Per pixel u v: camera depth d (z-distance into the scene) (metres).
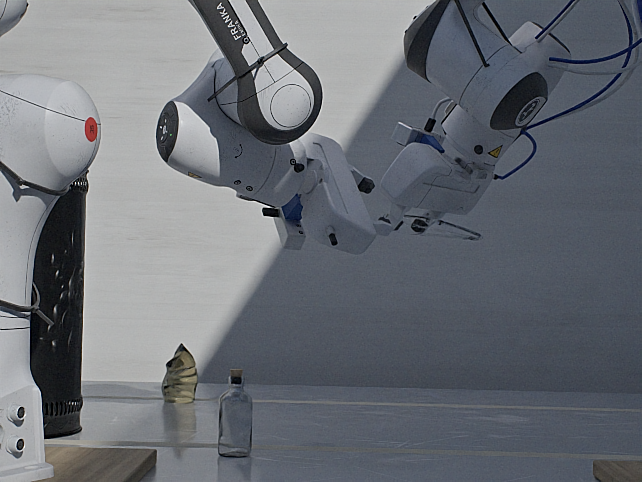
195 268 2.477
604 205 2.474
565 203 2.474
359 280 2.474
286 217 1.535
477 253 2.473
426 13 1.451
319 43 2.486
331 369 2.470
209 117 1.408
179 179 2.482
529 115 1.469
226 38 1.301
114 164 2.484
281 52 1.326
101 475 1.165
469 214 2.475
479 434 1.639
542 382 2.466
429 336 2.470
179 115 1.390
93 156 1.162
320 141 1.584
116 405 1.883
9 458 1.136
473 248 2.474
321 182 1.499
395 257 2.474
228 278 2.476
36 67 2.490
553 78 1.504
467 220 2.475
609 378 2.465
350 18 2.487
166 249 2.478
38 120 1.110
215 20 1.294
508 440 1.588
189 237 2.479
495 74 1.420
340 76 2.484
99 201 2.482
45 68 2.490
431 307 2.471
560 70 1.505
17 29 2.492
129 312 2.476
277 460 1.383
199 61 2.487
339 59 2.485
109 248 2.479
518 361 2.467
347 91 2.484
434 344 2.469
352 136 2.481
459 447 1.515
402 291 2.473
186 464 1.342
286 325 2.473
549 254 2.472
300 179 1.465
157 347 2.474
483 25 1.457
